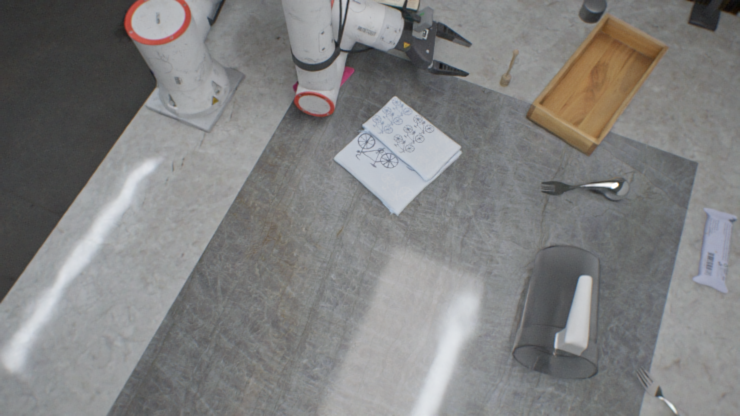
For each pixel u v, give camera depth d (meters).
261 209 1.041
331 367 0.923
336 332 0.946
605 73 1.145
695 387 0.905
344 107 1.131
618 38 1.178
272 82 1.161
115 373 0.925
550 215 1.029
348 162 1.066
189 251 1.011
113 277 0.993
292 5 0.801
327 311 0.961
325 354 0.932
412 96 1.139
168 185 1.066
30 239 1.949
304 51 0.895
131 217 1.040
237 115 1.129
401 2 1.131
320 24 0.843
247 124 1.120
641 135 1.098
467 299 0.967
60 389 0.916
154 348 0.939
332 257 1.001
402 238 1.014
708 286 0.973
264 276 0.988
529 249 1.002
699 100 1.130
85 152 2.089
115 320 0.962
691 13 1.210
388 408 0.896
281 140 1.101
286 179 1.066
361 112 1.125
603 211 1.031
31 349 0.943
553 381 0.910
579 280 0.804
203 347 0.939
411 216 1.031
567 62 1.106
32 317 0.965
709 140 1.091
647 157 1.075
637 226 1.018
